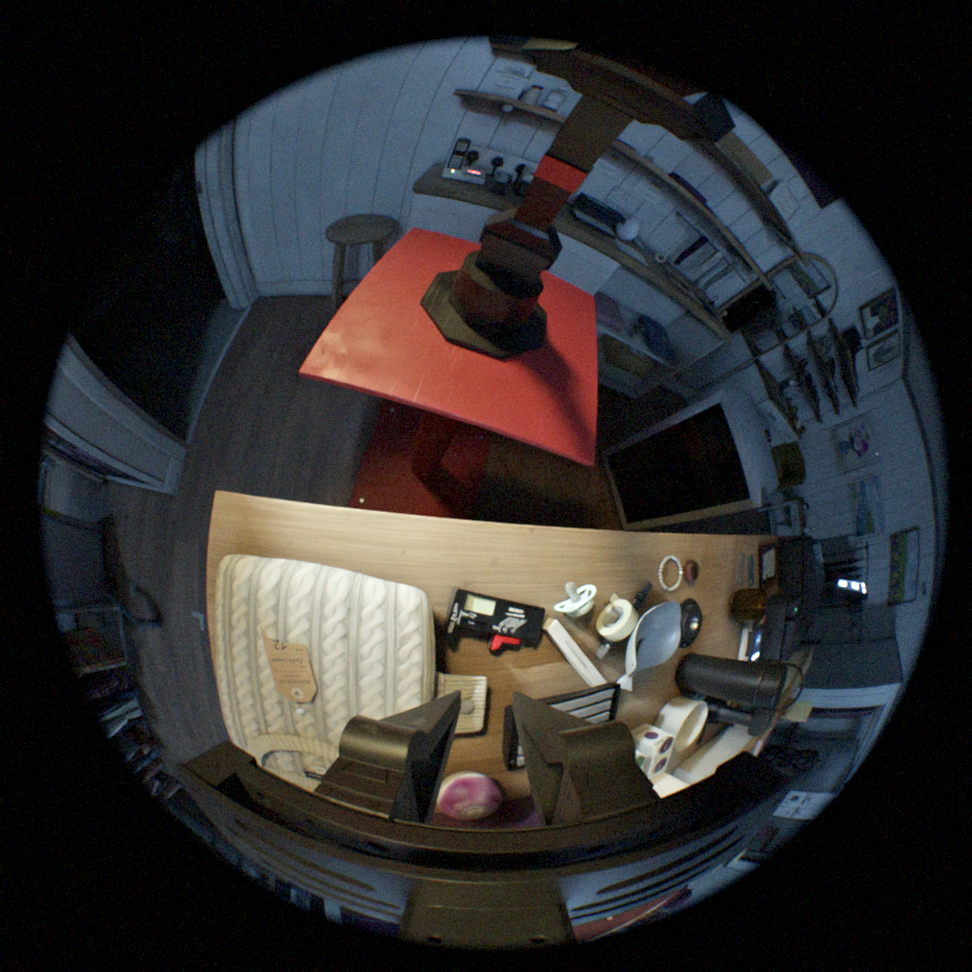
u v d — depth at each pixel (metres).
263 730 0.150
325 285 1.165
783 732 1.165
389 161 0.524
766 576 0.566
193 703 0.546
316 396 1.137
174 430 0.803
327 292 1.222
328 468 1.105
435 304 0.362
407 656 0.225
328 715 0.181
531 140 0.461
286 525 0.253
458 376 0.358
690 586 0.433
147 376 0.697
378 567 0.279
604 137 0.075
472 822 0.198
